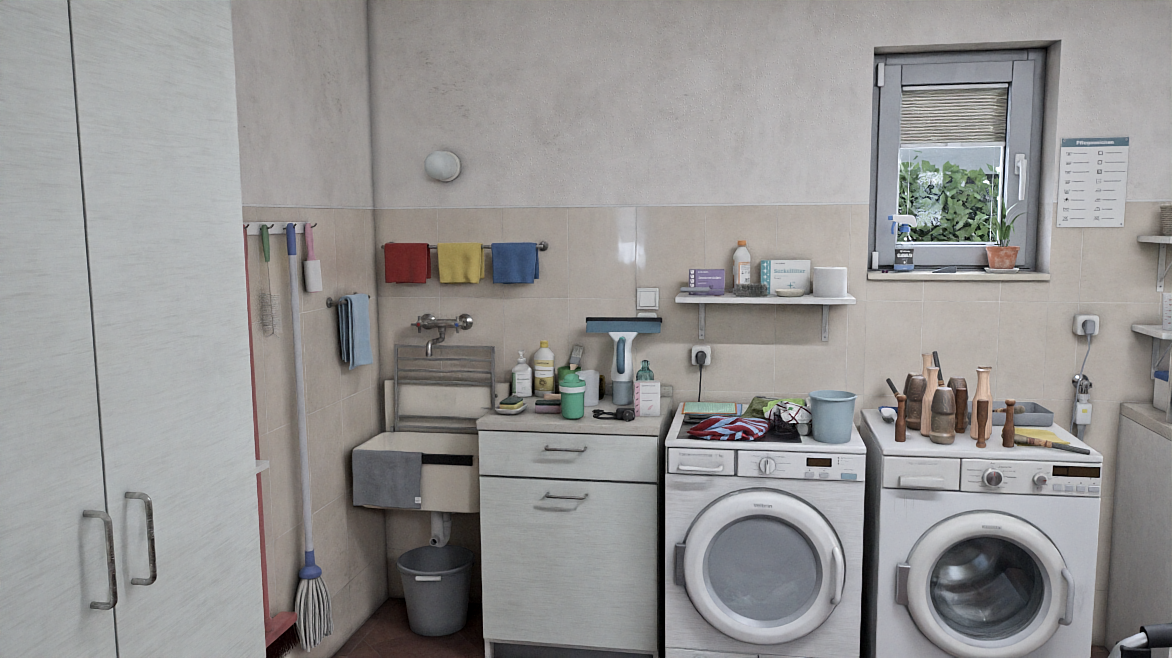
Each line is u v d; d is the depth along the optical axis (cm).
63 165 118.3
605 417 302.3
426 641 329.9
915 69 322.7
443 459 317.4
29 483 113.4
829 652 278.6
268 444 275.6
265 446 273.8
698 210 328.9
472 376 351.6
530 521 301.5
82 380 122.2
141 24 133.0
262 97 269.5
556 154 335.5
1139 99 299.6
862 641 304.9
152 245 136.1
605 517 296.8
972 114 324.6
